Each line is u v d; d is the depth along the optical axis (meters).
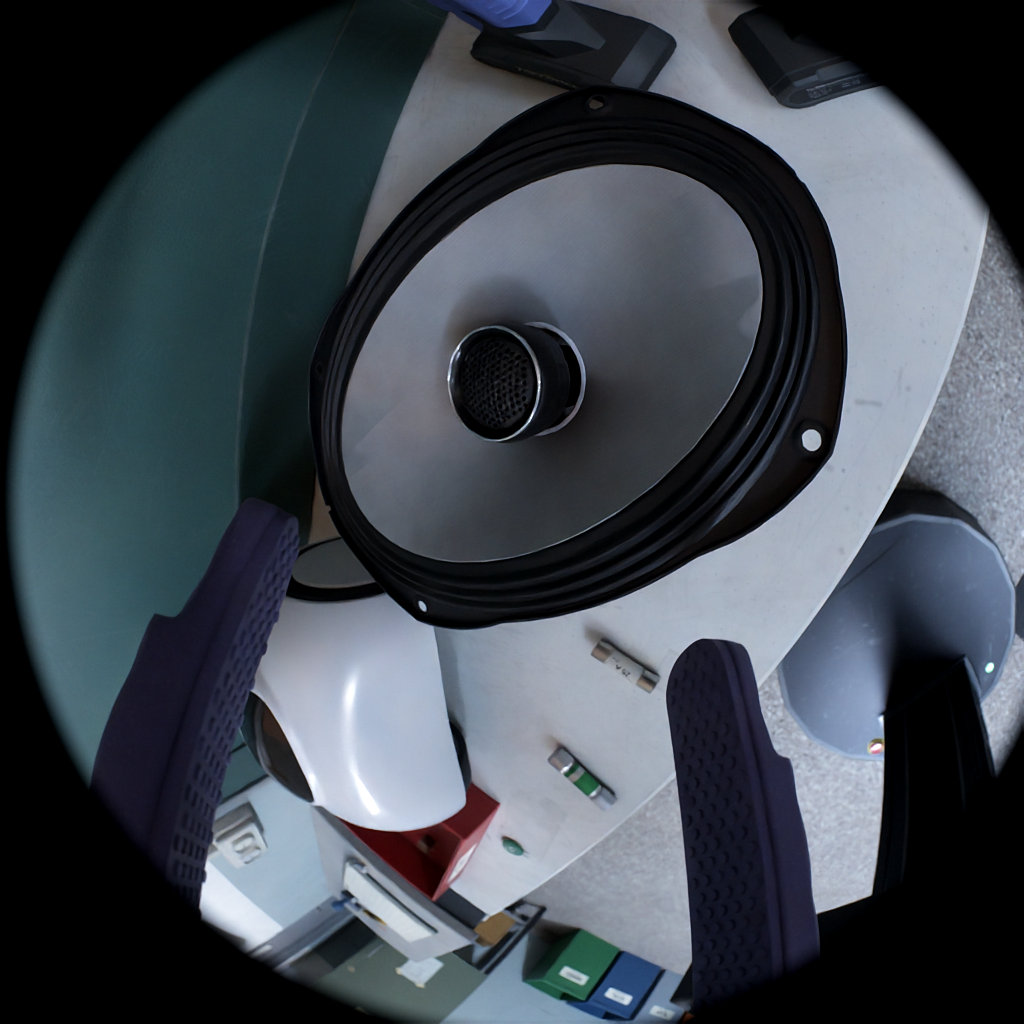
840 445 0.168
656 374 0.142
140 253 0.155
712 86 0.146
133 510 0.223
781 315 0.106
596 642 0.255
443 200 0.149
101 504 0.198
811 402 0.109
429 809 0.250
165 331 0.195
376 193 0.260
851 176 0.130
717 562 0.209
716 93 0.147
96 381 0.166
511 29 0.128
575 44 0.138
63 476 0.165
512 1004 1.633
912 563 0.690
